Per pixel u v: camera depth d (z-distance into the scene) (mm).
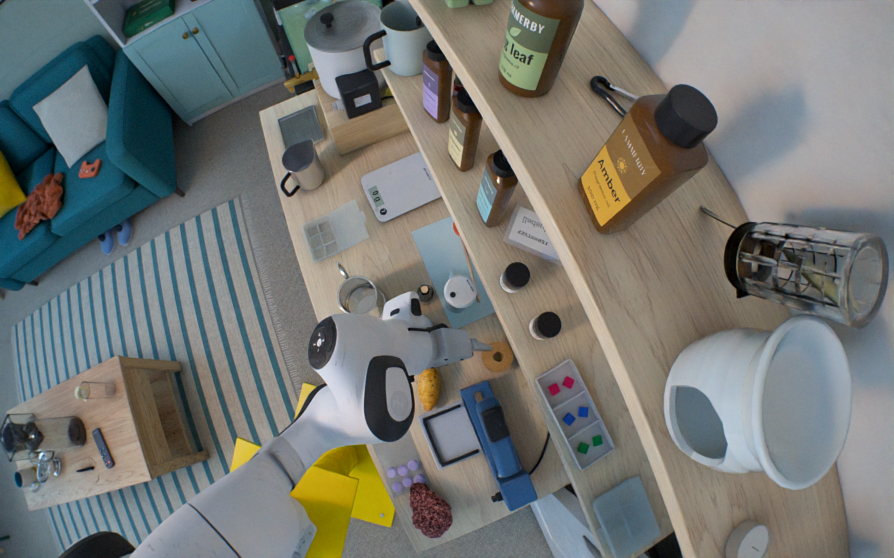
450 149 554
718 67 230
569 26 208
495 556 1394
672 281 244
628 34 305
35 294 1596
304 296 1676
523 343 507
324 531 771
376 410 428
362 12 742
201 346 1588
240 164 1848
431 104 559
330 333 445
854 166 153
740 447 151
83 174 1321
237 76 1770
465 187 565
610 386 494
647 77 295
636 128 174
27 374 1458
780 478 123
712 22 214
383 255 928
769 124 209
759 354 148
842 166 162
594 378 496
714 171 271
